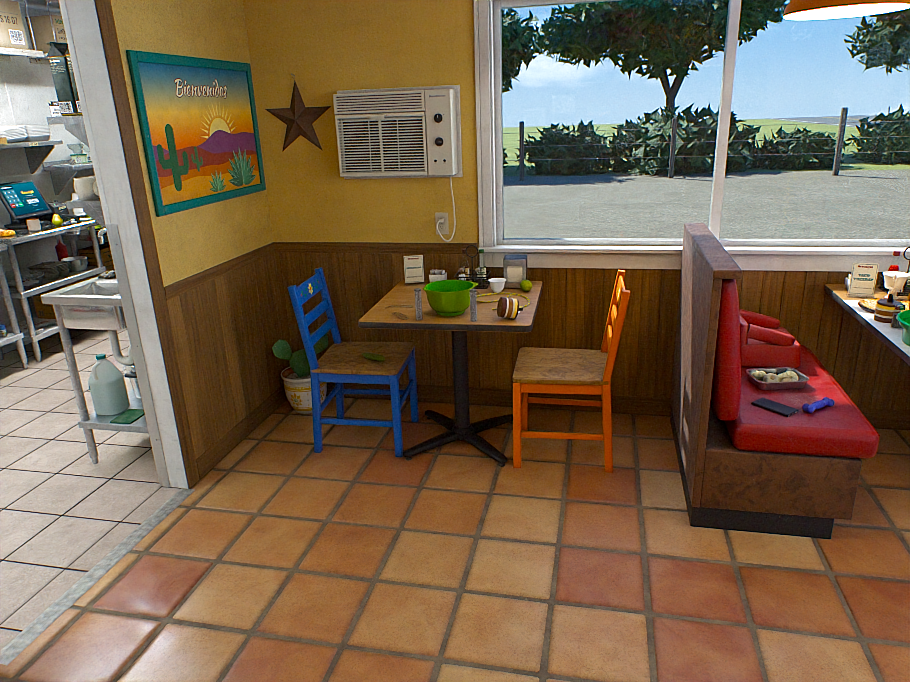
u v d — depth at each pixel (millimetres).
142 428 3165
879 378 3294
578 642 2106
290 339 3955
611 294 3447
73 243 5486
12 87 4985
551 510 2798
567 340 3581
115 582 2472
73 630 2241
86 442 3283
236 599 2355
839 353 3296
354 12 3267
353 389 3637
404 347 3440
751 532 2604
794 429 2434
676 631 2135
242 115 3387
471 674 2003
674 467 3090
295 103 3450
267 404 3762
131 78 2597
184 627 2235
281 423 3691
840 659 2004
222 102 3207
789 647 2055
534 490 2950
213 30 3128
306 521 2791
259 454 3362
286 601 2335
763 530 2591
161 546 2664
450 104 3187
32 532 2790
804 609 2203
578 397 3672
